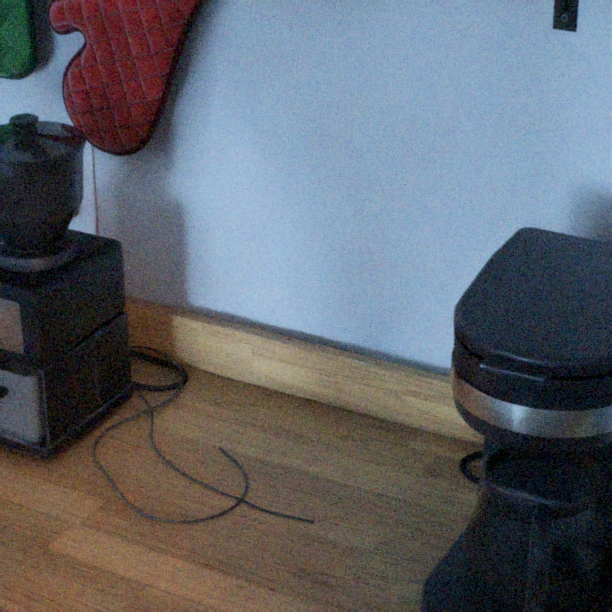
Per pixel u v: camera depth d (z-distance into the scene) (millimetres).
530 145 1369
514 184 1393
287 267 1557
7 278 1397
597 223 1366
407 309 1505
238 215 1562
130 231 1642
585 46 1306
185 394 1575
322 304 1553
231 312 1616
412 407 1503
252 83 1491
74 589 1266
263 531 1347
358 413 1539
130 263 1660
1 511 1373
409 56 1394
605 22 1288
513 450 1109
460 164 1412
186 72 1524
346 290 1532
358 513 1373
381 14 1392
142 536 1339
